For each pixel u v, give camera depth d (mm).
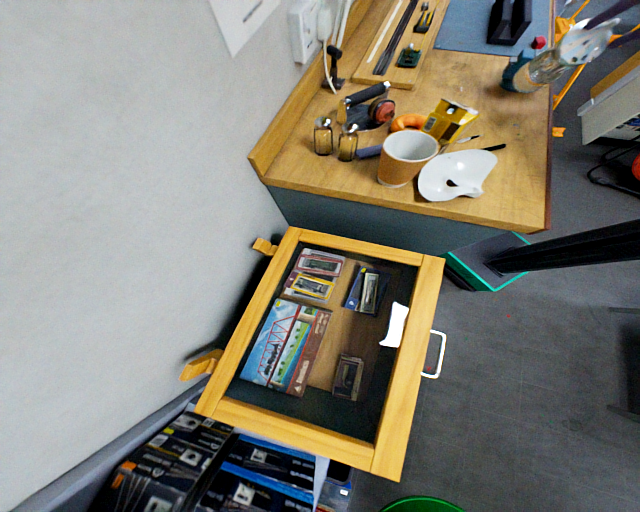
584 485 883
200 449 420
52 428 260
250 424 411
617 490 874
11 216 167
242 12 293
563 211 1356
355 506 882
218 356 496
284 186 513
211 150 334
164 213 296
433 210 454
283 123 484
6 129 150
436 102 563
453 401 1005
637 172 1293
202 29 252
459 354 1077
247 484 381
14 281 182
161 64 225
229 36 287
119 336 302
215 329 586
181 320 425
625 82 1399
